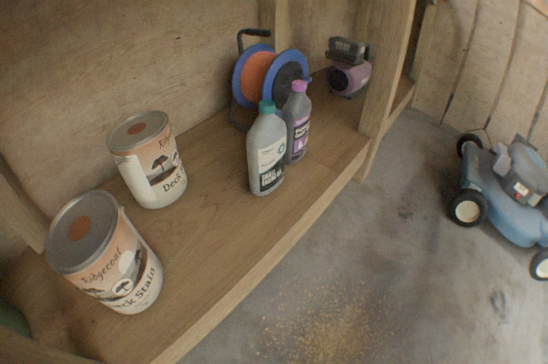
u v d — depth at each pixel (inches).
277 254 20.41
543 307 15.56
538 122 30.13
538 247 24.07
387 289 23.71
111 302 11.61
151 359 11.53
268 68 23.02
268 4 26.81
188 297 15.23
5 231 12.88
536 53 21.52
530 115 31.55
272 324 21.42
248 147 18.38
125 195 21.96
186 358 18.16
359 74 34.88
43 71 11.94
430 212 31.67
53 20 9.89
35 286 12.90
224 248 18.32
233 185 23.25
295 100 20.80
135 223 19.56
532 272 19.83
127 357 11.22
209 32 25.48
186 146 27.86
